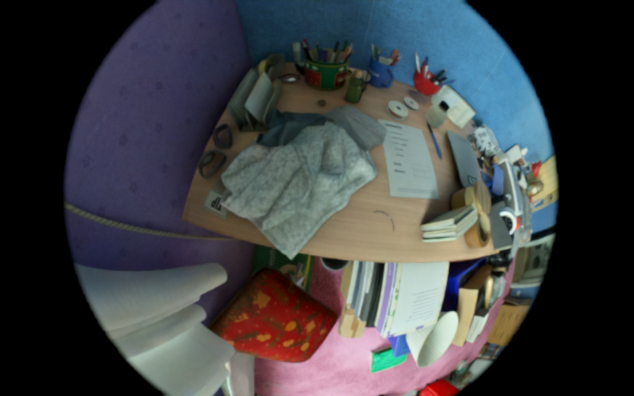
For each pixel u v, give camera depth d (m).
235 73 0.384
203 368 0.108
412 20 0.165
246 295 0.463
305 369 0.675
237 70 0.386
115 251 0.097
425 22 0.146
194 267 0.227
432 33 0.172
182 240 0.314
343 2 0.182
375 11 0.187
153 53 0.080
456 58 0.202
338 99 0.366
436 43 0.200
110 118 0.062
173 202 0.278
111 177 0.097
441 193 0.291
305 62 0.313
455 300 0.477
